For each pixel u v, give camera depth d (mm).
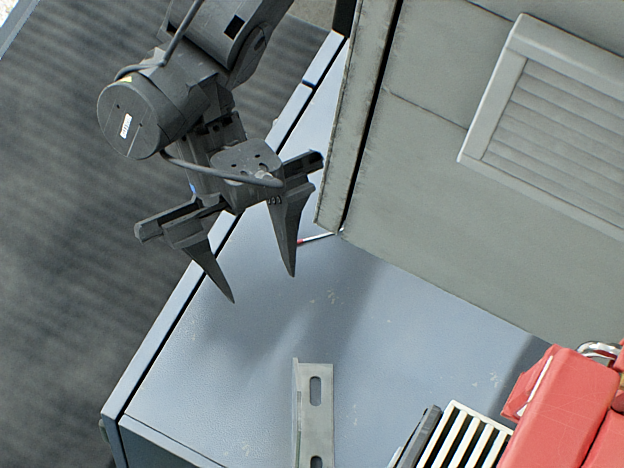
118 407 1168
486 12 567
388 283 1202
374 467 1149
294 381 1132
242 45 959
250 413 1163
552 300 780
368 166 748
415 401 1167
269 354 1180
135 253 1873
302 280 1202
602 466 406
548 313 798
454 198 730
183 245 1030
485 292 817
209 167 1024
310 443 1151
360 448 1154
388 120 691
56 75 1956
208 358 1179
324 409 1160
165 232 1039
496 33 576
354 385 1172
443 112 656
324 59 1276
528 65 566
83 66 1963
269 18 965
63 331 1836
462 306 1195
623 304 739
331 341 1184
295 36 1982
